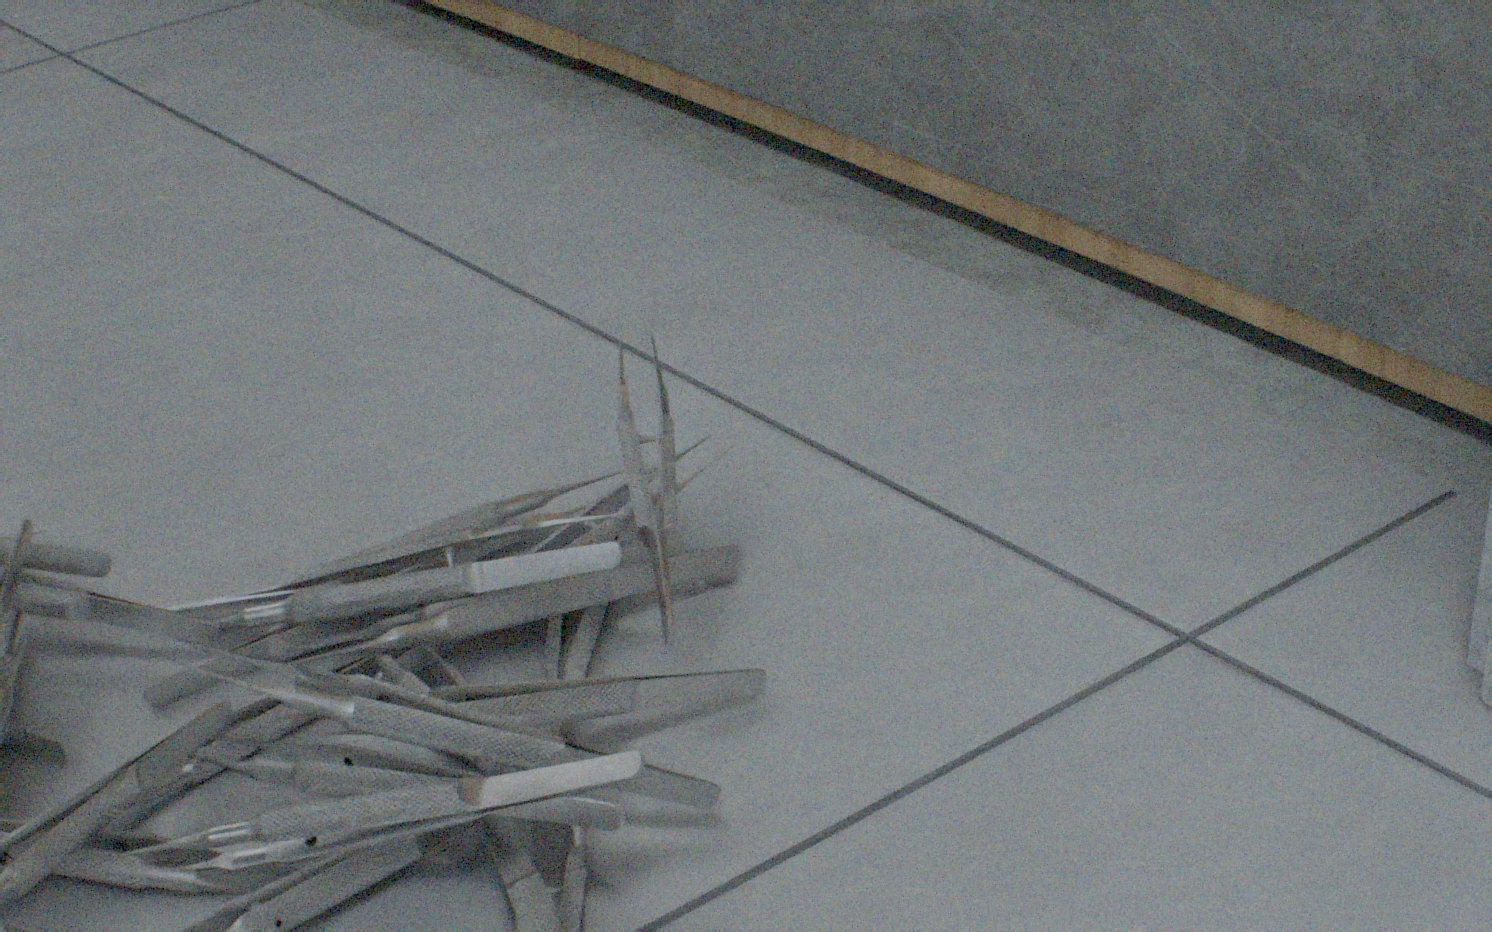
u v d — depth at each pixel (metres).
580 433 0.689
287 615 0.566
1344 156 0.702
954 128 0.816
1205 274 0.760
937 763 0.554
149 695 0.552
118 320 0.749
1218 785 0.551
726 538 0.640
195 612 0.583
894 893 0.511
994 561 0.635
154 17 1.041
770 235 0.823
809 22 0.850
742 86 0.890
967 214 0.847
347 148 0.890
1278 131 0.716
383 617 0.589
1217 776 0.554
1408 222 0.694
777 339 0.750
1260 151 0.724
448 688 0.520
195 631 0.565
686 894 0.507
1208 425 0.710
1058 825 0.535
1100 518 0.658
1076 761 0.557
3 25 1.036
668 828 0.527
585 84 0.959
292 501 0.647
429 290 0.774
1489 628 0.589
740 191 0.859
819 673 0.584
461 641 0.582
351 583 0.569
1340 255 0.716
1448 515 0.669
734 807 0.535
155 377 0.712
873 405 0.712
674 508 0.607
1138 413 0.715
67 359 0.722
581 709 0.533
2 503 0.640
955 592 0.621
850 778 0.547
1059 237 0.801
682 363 0.732
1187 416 0.715
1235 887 0.518
